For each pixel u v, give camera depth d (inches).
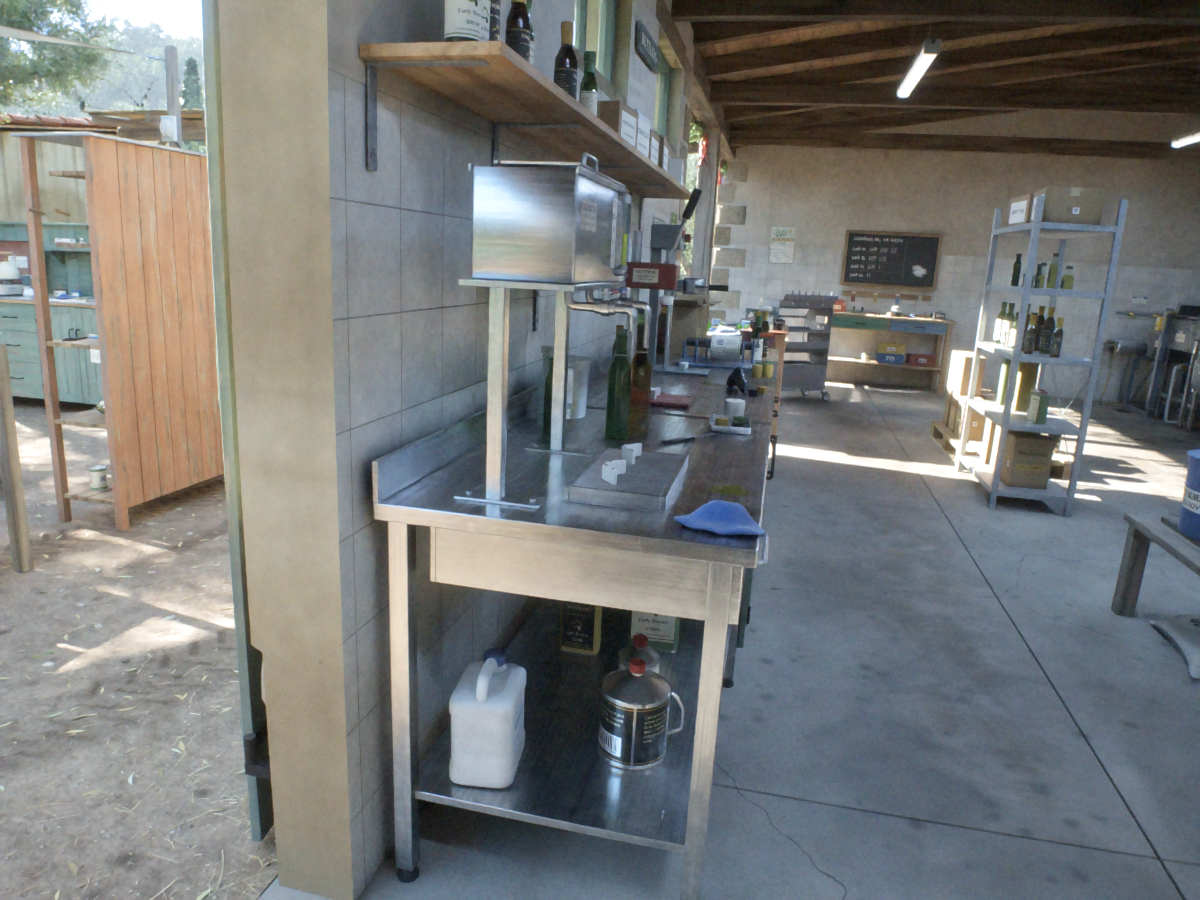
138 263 139.05
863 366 385.42
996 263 362.06
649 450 78.08
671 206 193.10
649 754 68.67
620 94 127.40
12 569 123.11
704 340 151.38
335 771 60.56
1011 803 79.47
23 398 253.25
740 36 199.33
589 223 58.29
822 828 74.93
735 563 52.52
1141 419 321.63
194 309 153.98
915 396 351.00
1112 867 70.78
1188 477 115.81
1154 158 303.75
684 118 200.65
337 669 58.40
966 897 66.87
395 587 59.85
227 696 91.97
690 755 71.22
